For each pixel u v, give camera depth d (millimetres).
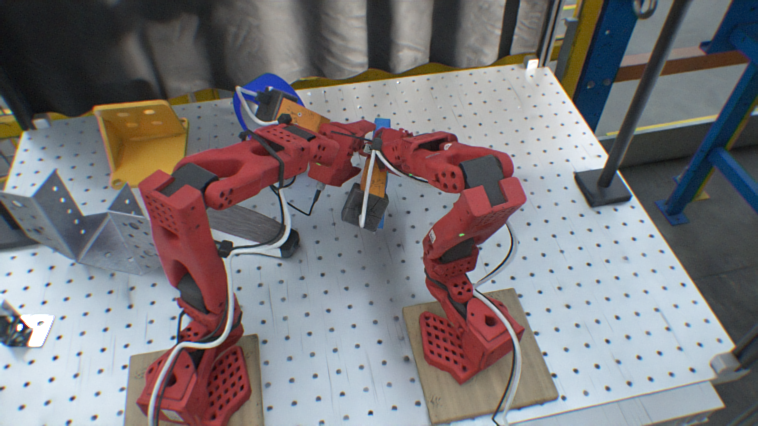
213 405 557
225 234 699
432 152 525
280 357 622
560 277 695
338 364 617
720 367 605
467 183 453
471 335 561
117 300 668
